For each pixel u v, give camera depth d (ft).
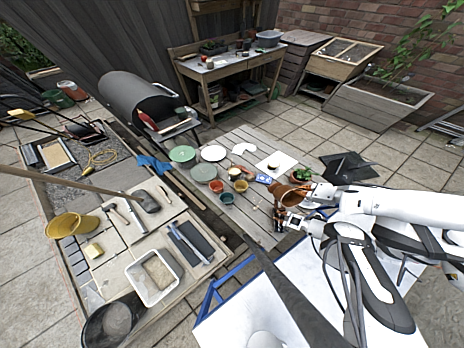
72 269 3.520
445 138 6.150
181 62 4.589
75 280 3.400
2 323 3.263
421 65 5.299
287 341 1.796
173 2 3.773
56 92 7.526
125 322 2.651
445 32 4.126
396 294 0.745
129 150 5.902
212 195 2.499
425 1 4.387
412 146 5.935
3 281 3.688
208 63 4.131
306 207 2.300
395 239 0.963
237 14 4.883
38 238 4.239
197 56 4.832
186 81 5.700
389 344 0.626
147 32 3.925
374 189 0.981
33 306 3.414
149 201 3.835
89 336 2.453
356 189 1.021
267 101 7.763
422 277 3.072
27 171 1.671
